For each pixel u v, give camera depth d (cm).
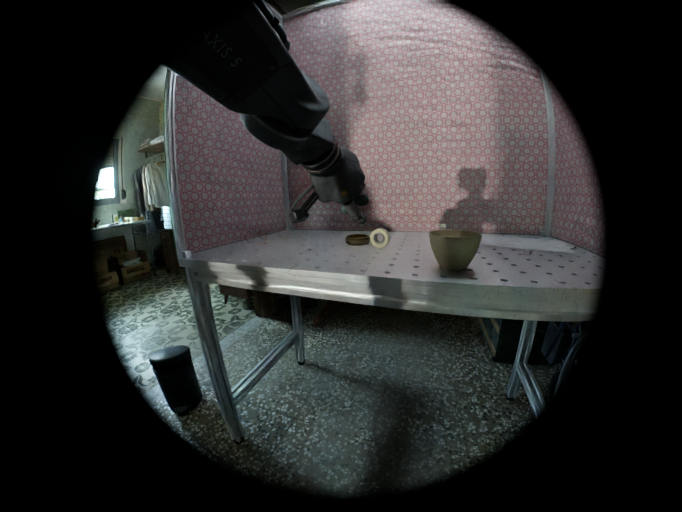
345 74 88.8
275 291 50.8
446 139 81.9
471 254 40.6
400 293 41.4
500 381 99.1
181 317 168.6
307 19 88.6
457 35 72.5
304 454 71.1
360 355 127.0
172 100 51.8
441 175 85.0
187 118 58.7
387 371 113.5
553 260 46.0
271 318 170.3
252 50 13.5
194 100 59.9
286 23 91.9
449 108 79.4
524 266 43.2
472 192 82.5
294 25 91.0
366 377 109.9
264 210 94.4
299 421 85.3
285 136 22.8
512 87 70.7
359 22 82.5
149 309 179.0
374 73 85.2
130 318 160.3
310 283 47.3
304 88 19.6
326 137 27.0
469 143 79.6
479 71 73.2
